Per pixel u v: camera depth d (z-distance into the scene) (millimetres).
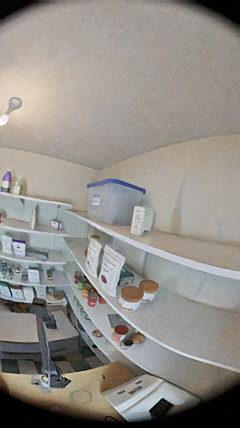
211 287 315
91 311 588
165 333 187
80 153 1048
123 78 244
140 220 447
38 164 1087
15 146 808
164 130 538
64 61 121
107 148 899
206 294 318
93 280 570
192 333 137
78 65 161
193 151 529
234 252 216
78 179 1390
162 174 710
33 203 1092
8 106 248
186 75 139
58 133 689
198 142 496
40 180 1122
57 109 430
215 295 273
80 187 1413
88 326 628
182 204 573
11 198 926
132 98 356
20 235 996
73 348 442
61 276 1139
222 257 196
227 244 325
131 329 430
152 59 118
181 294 434
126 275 574
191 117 360
